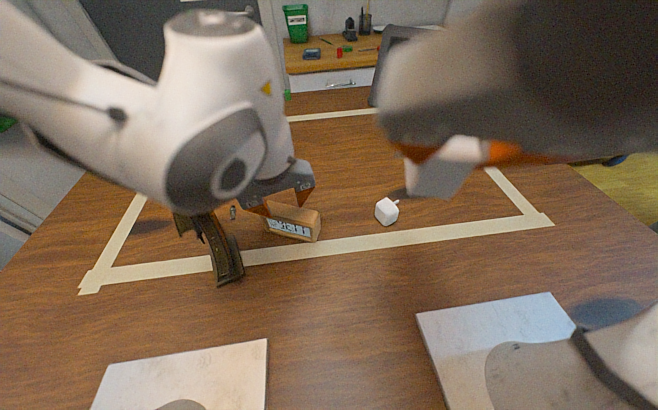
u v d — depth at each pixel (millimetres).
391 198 638
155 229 595
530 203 610
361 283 484
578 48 55
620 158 1778
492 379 349
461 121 97
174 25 174
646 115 55
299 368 391
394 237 555
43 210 1130
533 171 690
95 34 1327
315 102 1032
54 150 205
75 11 1245
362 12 1421
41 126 178
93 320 453
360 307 452
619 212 581
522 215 585
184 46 169
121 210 642
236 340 422
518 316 418
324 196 651
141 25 1339
